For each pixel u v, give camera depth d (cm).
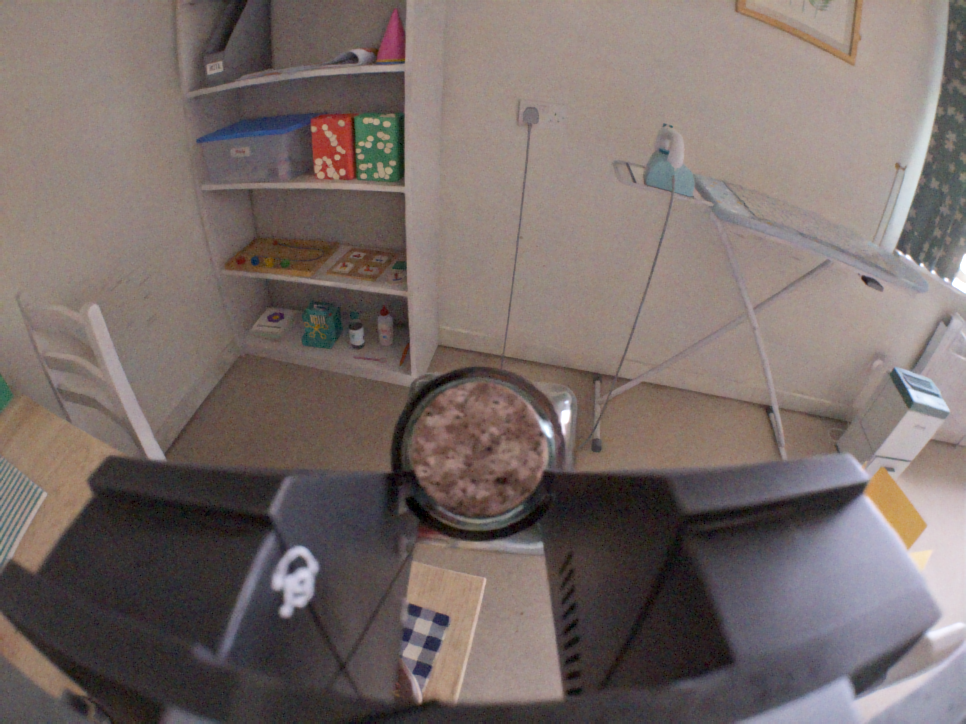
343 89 118.4
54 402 80.5
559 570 8.6
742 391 163.6
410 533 10.5
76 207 76.6
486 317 170.8
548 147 123.6
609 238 138.8
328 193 144.9
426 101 105.5
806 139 96.4
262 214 155.2
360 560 5.9
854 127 86.2
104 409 67.5
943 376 117.1
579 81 107.5
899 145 81.4
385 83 115.6
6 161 48.5
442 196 141.9
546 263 150.3
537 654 94.2
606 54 99.9
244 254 151.8
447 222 147.9
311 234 157.6
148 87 85.6
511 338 174.0
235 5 91.9
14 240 58.7
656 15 87.6
